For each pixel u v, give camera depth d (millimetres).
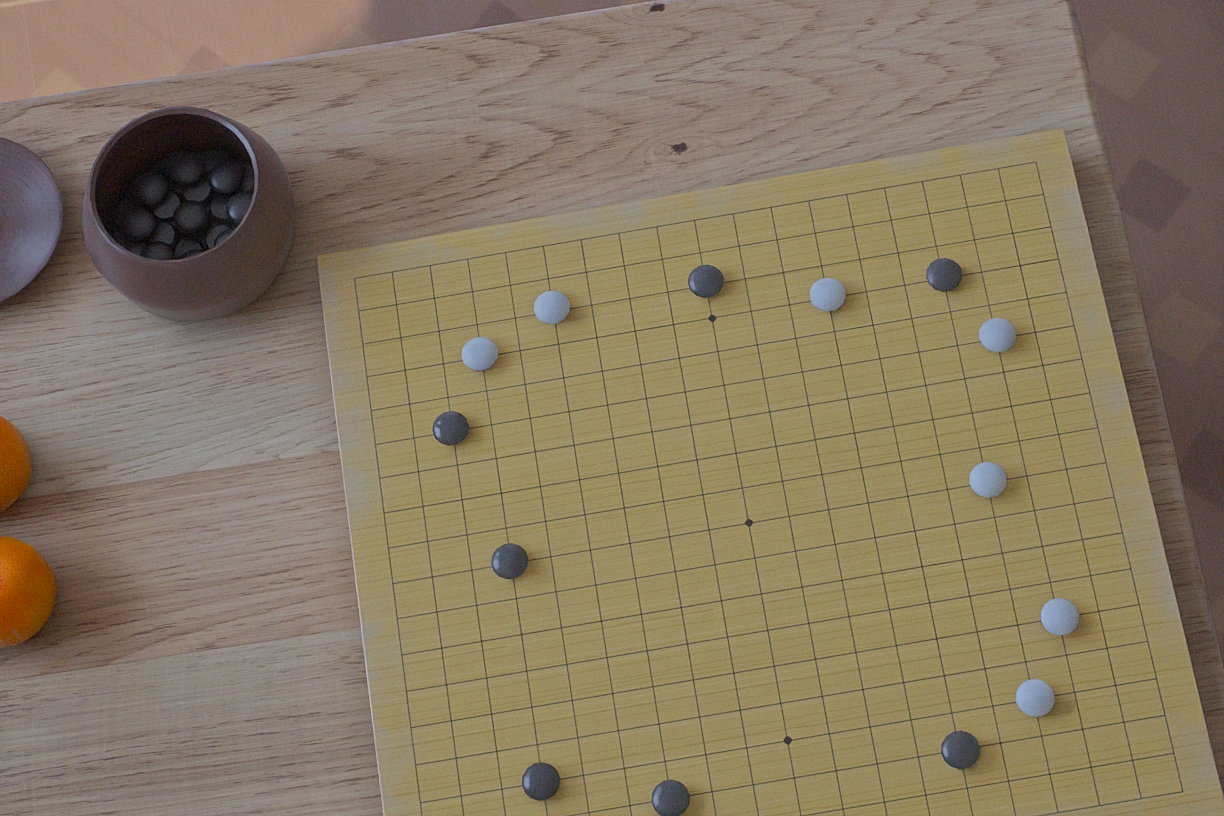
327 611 1542
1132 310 1574
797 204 1581
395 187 1637
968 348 1540
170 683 1533
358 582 1515
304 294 1616
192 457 1582
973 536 1500
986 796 1446
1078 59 1637
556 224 1587
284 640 1538
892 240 1568
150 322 1616
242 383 1597
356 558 1520
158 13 2213
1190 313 2054
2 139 1650
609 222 1585
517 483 1530
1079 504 1502
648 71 1654
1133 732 1453
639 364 1551
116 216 1609
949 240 1566
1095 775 1446
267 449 1581
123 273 1558
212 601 1549
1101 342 1536
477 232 1589
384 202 1634
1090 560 1490
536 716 1480
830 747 1462
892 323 1549
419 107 1656
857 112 1634
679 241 1578
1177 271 2067
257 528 1563
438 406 1550
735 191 1587
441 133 1648
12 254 1635
